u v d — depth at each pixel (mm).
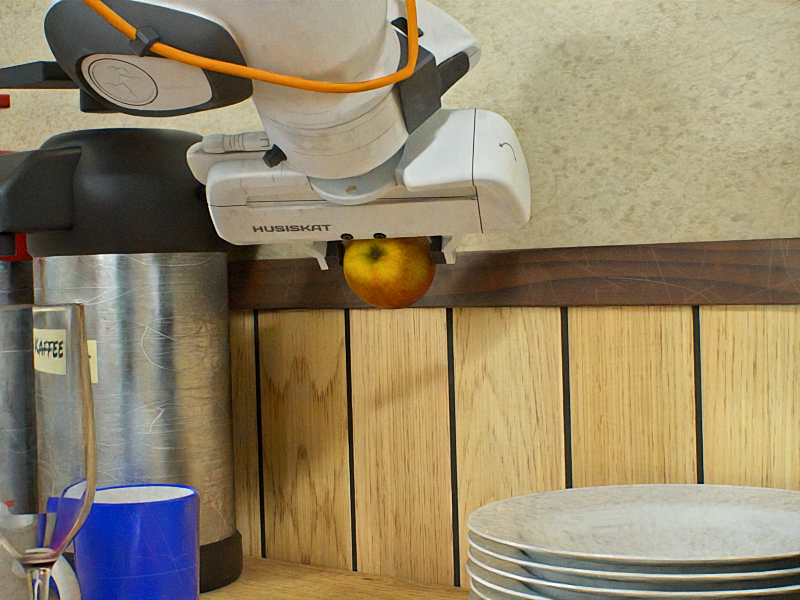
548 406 957
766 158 850
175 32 699
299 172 801
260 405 1135
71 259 990
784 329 847
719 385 875
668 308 896
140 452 989
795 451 845
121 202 979
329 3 687
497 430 985
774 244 842
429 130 837
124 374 986
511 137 842
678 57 885
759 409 859
